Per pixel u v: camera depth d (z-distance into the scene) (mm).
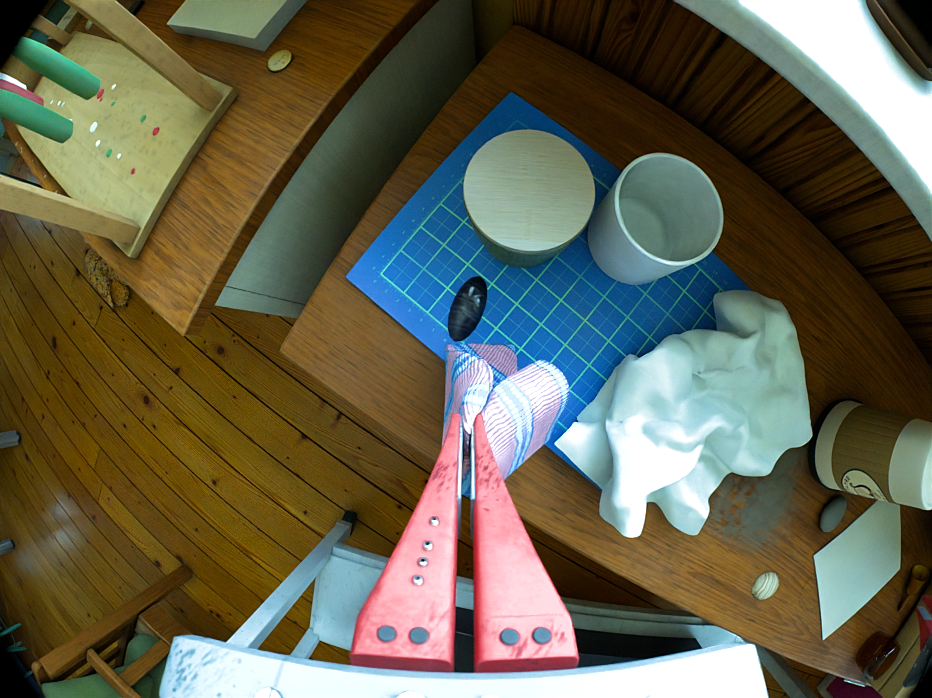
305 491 1126
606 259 309
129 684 620
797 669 1062
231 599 1147
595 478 341
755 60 242
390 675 74
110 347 1160
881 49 110
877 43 111
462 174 353
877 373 336
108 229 264
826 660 339
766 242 343
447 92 478
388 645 87
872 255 319
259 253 356
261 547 1137
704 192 258
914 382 332
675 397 294
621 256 280
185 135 295
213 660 69
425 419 360
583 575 1091
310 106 301
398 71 360
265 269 380
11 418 1208
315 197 384
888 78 111
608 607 893
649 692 68
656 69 328
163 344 1146
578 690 70
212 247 307
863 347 337
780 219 341
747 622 346
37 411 1191
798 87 134
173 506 1153
